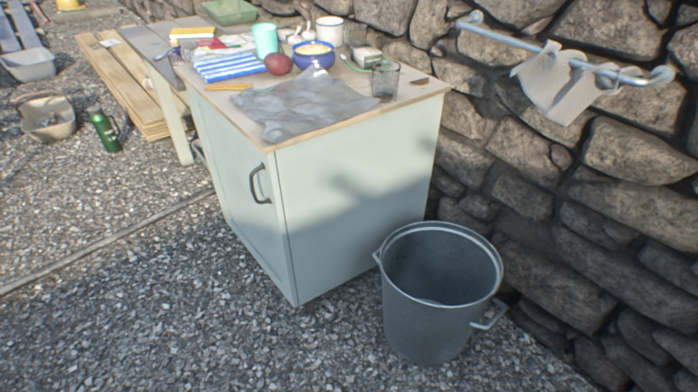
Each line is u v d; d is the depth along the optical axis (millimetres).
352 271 1547
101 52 3117
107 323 1543
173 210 1895
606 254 1138
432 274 1511
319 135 1039
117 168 2296
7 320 1565
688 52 794
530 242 1402
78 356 1450
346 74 1274
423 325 1212
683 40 796
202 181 2190
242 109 1111
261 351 1456
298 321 1541
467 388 1352
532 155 1190
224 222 1950
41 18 4346
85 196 2117
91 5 4712
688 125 903
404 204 1478
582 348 1365
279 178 1076
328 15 1723
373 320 1546
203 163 2273
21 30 3884
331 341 1485
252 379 1374
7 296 1648
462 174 1445
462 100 1331
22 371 1412
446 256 1435
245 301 1616
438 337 1249
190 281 1695
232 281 1693
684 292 1038
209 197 2102
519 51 1094
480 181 1408
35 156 2396
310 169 1118
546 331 1446
